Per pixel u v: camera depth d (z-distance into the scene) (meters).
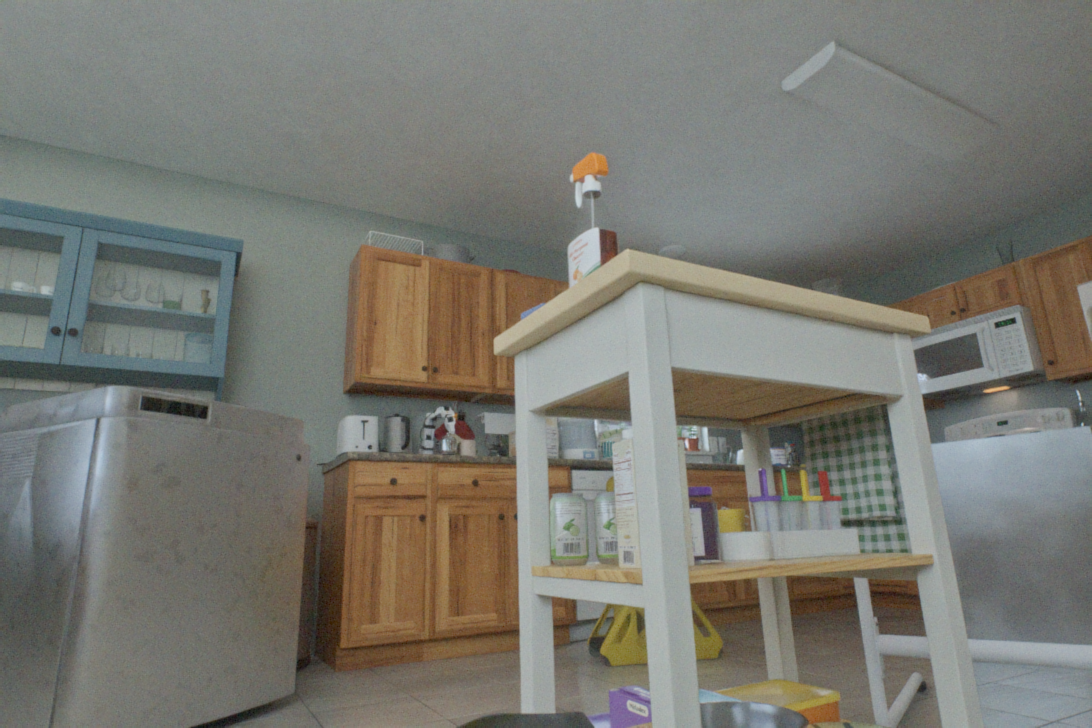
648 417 0.858
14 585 1.758
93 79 2.690
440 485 2.988
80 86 2.728
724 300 0.987
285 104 2.880
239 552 1.998
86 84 2.717
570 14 2.435
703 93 2.897
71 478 1.758
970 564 2.670
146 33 2.459
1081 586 2.404
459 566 2.945
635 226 4.129
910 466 1.132
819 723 1.144
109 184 3.196
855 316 1.098
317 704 2.144
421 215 3.901
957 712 1.026
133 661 1.684
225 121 2.982
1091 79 2.889
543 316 1.081
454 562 2.938
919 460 1.120
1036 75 2.851
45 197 3.049
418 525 2.893
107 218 2.832
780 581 1.382
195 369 2.882
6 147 3.022
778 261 4.739
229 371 3.252
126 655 1.673
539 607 1.102
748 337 0.993
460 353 3.549
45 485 1.801
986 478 2.676
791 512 4.047
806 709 1.145
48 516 1.763
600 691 2.199
